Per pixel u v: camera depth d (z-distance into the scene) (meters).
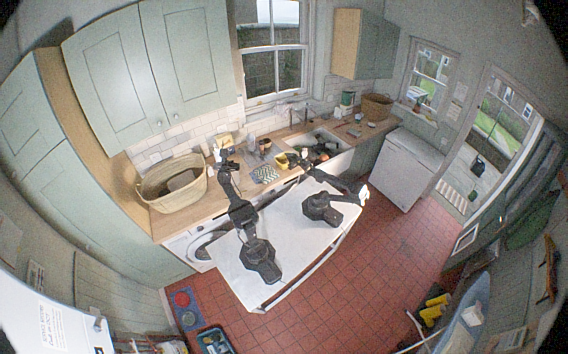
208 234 1.228
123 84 0.563
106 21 0.305
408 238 1.744
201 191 1.127
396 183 1.946
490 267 0.737
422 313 1.027
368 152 1.978
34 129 0.207
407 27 1.223
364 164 2.133
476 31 0.518
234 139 1.539
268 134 1.697
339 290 1.453
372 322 1.167
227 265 0.908
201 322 1.236
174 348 0.714
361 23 1.017
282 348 1.092
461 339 0.332
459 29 0.688
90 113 0.512
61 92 0.294
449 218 1.829
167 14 0.472
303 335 1.173
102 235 0.678
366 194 0.814
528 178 0.419
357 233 1.880
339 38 1.289
